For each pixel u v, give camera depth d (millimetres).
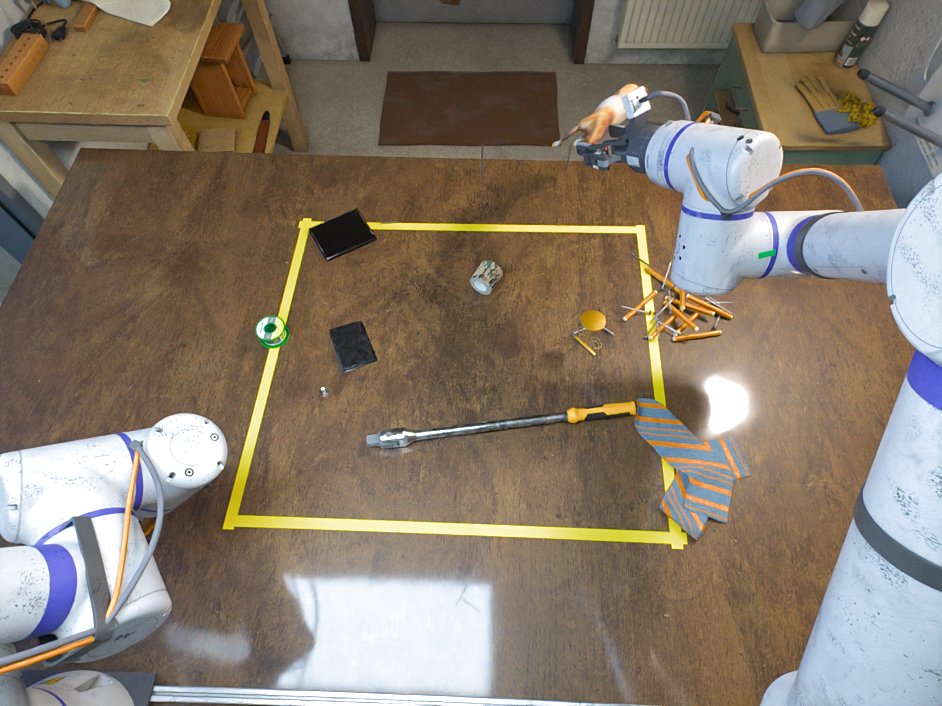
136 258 1287
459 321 1206
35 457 664
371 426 1096
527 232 1317
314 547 993
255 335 1192
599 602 949
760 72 2059
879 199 1355
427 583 964
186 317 1214
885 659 456
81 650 580
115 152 1442
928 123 1642
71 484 662
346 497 1033
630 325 1198
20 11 1581
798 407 1110
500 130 2587
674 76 2761
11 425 1102
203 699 871
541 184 1386
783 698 597
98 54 1504
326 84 2750
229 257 1288
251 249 1298
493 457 1066
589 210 1347
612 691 890
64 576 581
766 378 1139
